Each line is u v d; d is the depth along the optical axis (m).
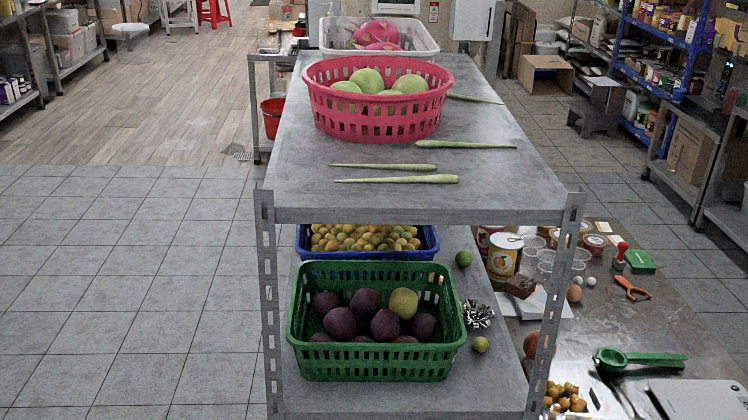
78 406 2.405
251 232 3.628
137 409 2.399
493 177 1.038
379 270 1.374
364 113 1.300
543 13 7.063
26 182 4.114
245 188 4.145
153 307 2.966
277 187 0.977
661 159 4.589
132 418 2.359
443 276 1.362
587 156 4.850
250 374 2.584
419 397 1.159
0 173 4.222
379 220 0.937
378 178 1.003
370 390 1.171
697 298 3.186
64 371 2.571
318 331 1.315
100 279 3.158
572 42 6.660
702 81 4.381
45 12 5.980
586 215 3.961
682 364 1.526
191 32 8.274
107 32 7.204
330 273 1.438
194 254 3.395
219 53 7.339
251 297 3.061
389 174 1.035
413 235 1.563
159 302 3.002
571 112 5.418
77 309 2.936
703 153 3.975
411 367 1.166
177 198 3.983
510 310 1.702
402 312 1.257
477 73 1.622
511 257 1.787
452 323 1.240
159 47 7.485
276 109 4.669
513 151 1.145
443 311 1.327
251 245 3.498
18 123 5.064
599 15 5.906
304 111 1.307
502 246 1.788
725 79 3.927
